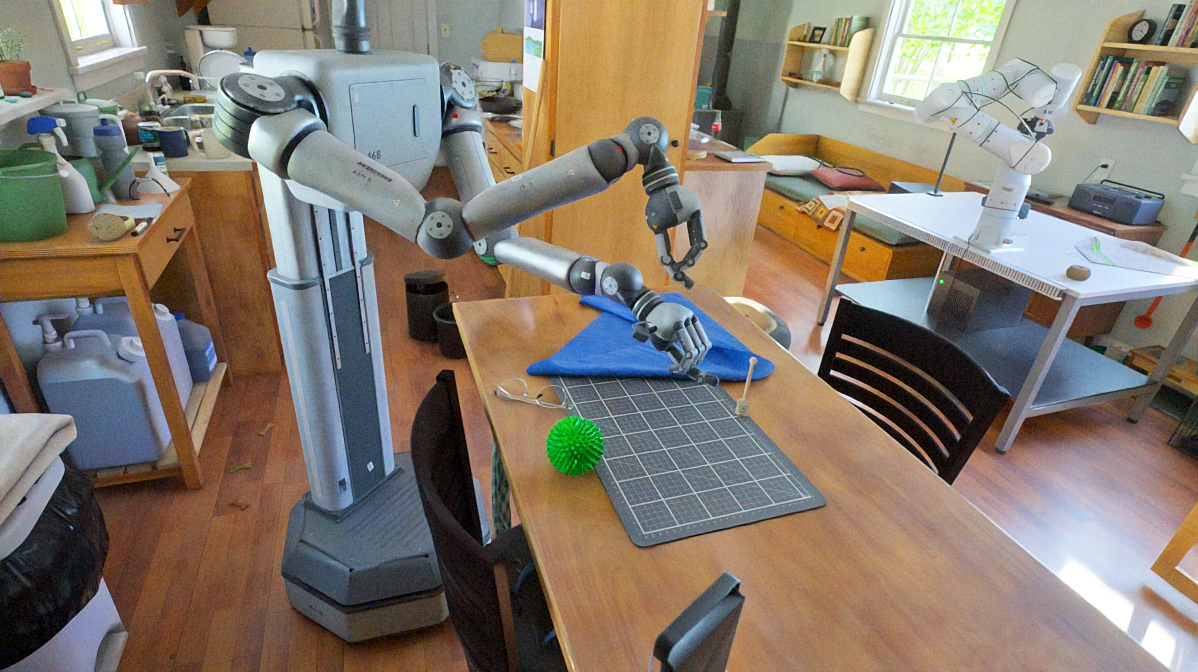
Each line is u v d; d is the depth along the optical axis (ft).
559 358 3.821
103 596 4.757
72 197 5.816
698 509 2.743
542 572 2.389
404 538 5.209
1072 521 7.251
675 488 2.853
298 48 14.777
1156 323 10.453
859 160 16.239
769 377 3.824
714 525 2.664
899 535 2.706
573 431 2.785
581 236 8.258
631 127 3.240
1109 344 11.121
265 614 5.416
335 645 5.210
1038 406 8.041
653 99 7.701
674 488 2.853
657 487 2.850
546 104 7.416
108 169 6.232
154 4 11.087
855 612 2.332
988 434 8.721
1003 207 8.082
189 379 7.447
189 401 7.388
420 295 9.466
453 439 3.398
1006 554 2.653
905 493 2.955
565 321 4.293
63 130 6.182
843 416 3.502
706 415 3.394
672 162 8.195
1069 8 11.246
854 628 2.269
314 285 4.402
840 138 16.972
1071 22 11.237
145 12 10.558
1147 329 10.584
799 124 18.509
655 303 3.554
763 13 19.612
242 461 7.107
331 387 4.832
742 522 2.692
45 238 5.307
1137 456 8.516
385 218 3.182
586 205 8.071
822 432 3.348
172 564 5.802
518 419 3.249
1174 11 9.311
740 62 20.895
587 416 3.303
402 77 3.777
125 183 6.339
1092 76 10.460
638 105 7.672
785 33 18.707
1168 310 10.275
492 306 4.417
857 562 2.551
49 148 5.640
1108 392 8.510
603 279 3.672
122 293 5.603
